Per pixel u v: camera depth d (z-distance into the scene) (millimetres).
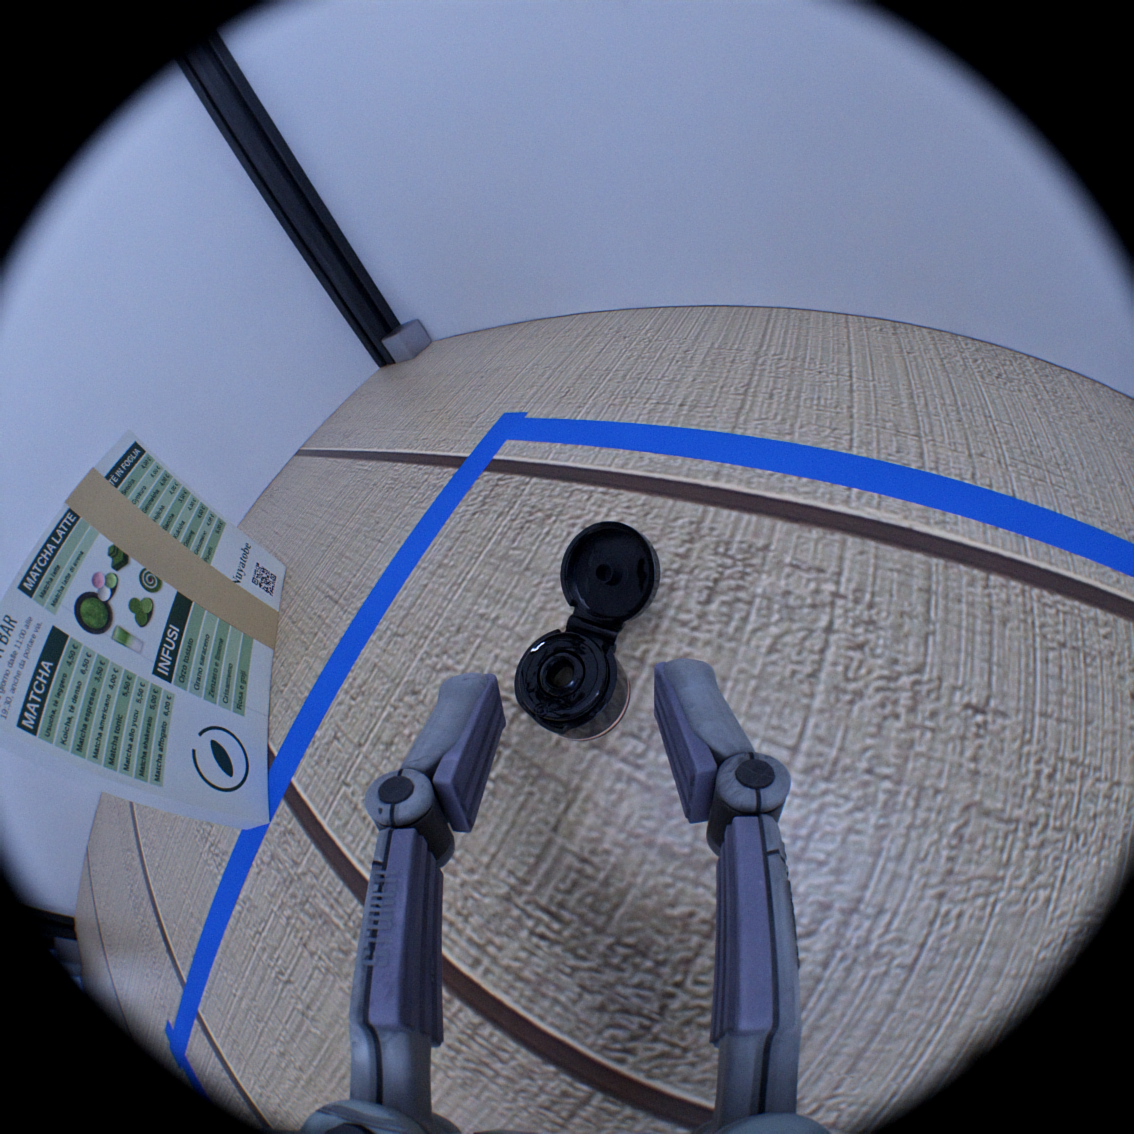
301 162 219
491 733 81
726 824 50
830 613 109
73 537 86
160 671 115
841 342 179
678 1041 54
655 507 157
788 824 82
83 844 165
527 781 114
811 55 66
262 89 129
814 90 84
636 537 113
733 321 224
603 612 122
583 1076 52
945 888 52
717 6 59
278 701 172
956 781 67
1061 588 72
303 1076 51
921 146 77
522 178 208
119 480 118
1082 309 72
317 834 122
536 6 81
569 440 201
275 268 285
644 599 110
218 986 79
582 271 267
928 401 136
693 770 58
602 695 103
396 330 390
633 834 95
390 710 146
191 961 88
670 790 99
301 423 380
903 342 163
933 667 86
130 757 82
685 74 106
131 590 113
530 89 140
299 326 337
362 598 190
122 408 205
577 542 123
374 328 381
